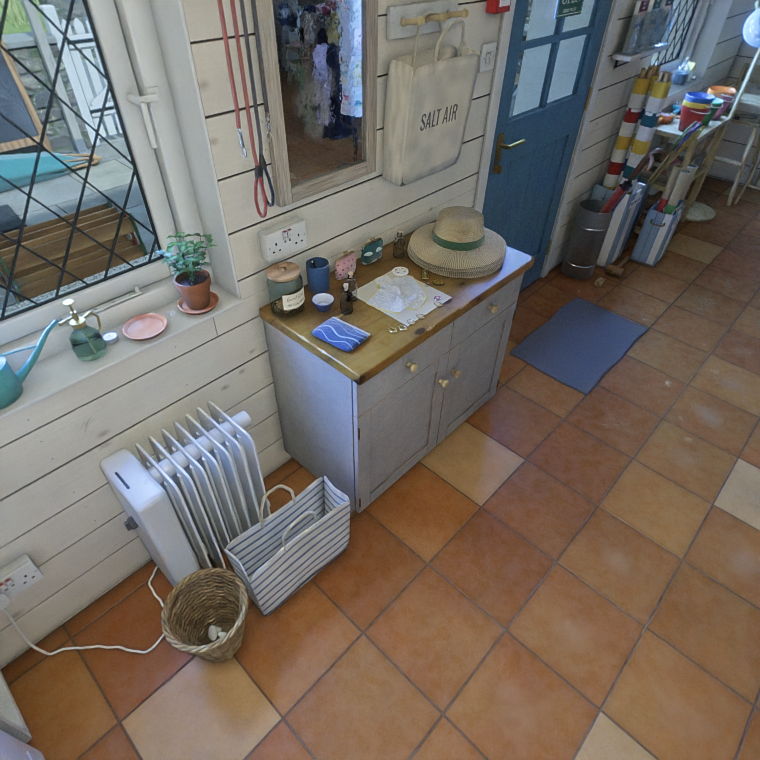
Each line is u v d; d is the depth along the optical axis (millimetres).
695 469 2189
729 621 1721
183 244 1363
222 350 1613
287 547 1580
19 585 1429
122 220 1374
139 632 1663
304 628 1681
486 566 1850
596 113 2753
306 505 1787
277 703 1522
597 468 2184
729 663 1624
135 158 1312
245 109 1286
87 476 1468
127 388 1424
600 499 2069
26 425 1262
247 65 1233
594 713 1517
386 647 1642
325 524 1680
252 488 1596
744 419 2411
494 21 1804
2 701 1411
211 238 1489
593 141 2898
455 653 1632
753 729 1494
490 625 1698
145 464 1514
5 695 1422
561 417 2401
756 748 1460
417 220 2036
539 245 3076
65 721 1480
